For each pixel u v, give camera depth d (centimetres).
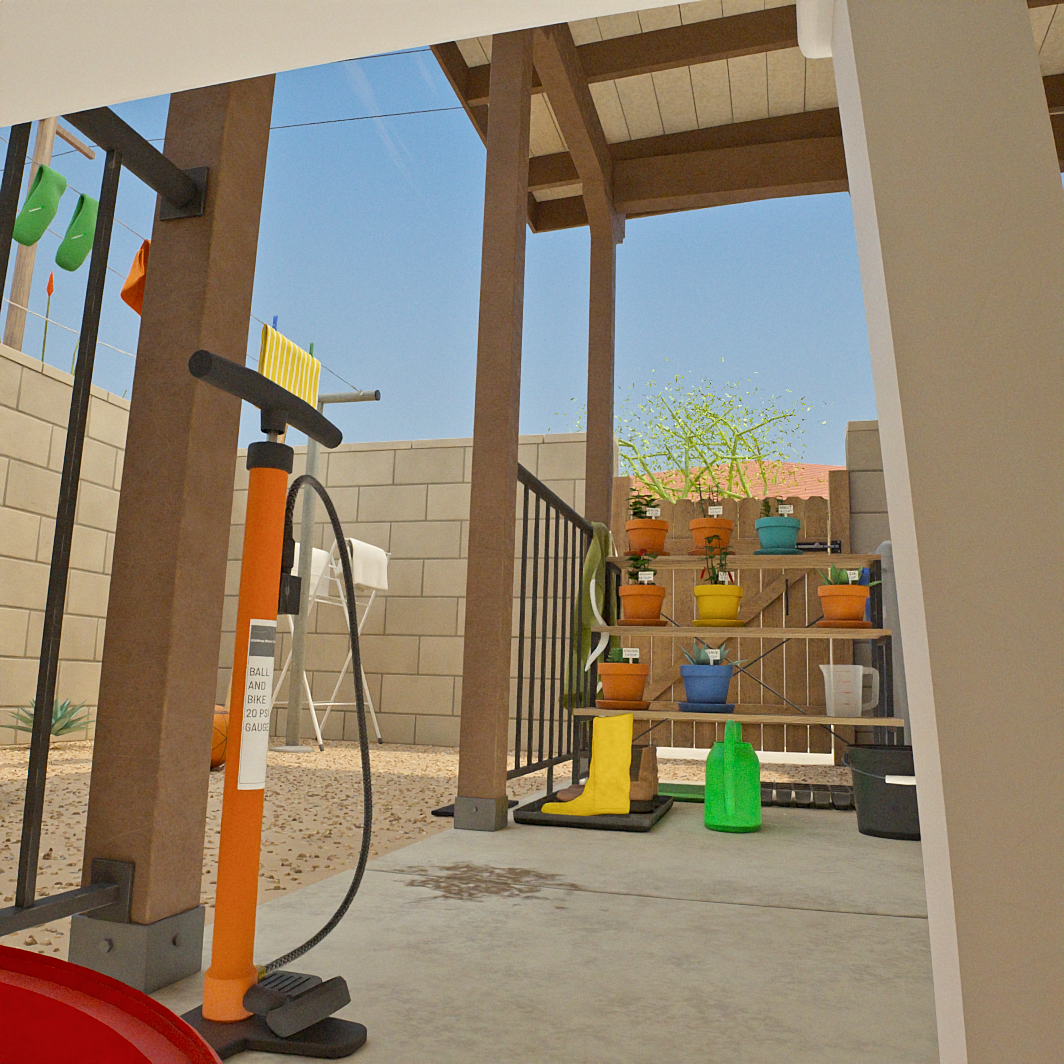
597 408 340.8
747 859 172.2
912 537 15.4
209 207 102.2
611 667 264.9
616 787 208.3
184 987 90.7
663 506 440.3
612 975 100.3
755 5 293.3
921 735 16.1
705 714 252.4
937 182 15.9
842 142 333.3
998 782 14.0
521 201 225.9
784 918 127.6
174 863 93.0
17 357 363.4
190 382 98.6
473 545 209.5
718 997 93.7
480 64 320.5
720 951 110.6
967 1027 13.5
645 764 230.3
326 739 469.4
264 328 332.6
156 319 101.4
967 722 14.3
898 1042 81.8
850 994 95.2
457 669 456.8
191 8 24.9
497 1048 78.8
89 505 403.3
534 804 227.3
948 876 14.2
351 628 100.5
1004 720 14.1
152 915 89.4
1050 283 15.1
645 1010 89.4
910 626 16.4
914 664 16.3
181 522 95.8
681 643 426.6
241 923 81.0
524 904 132.1
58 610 83.5
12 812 195.0
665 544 434.8
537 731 440.4
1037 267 15.2
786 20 292.1
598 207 344.7
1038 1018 13.3
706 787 211.5
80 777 263.4
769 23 293.5
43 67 27.5
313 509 408.4
